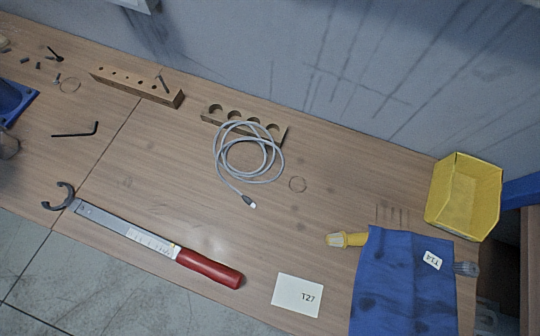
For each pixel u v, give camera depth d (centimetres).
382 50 43.7
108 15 61.7
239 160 61.7
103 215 53.7
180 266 52.4
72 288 128.8
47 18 72.7
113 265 133.6
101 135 62.7
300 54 51.1
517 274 90.6
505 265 91.5
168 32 59.4
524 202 59.2
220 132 64.3
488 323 73.6
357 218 57.6
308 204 58.3
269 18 46.2
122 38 68.1
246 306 50.2
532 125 46.2
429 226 57.5
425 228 57.3
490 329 73.7
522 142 50.5
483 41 36.7
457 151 59.8
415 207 59.0
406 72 45.9
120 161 60.3
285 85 61.3
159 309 127.0
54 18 71.4
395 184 61.0
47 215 55.1
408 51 42.2
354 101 57.6
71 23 70.6
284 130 61.8
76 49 72.4
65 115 64.3
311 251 54.5
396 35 40.5
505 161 56.9
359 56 46.5
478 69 40.6
